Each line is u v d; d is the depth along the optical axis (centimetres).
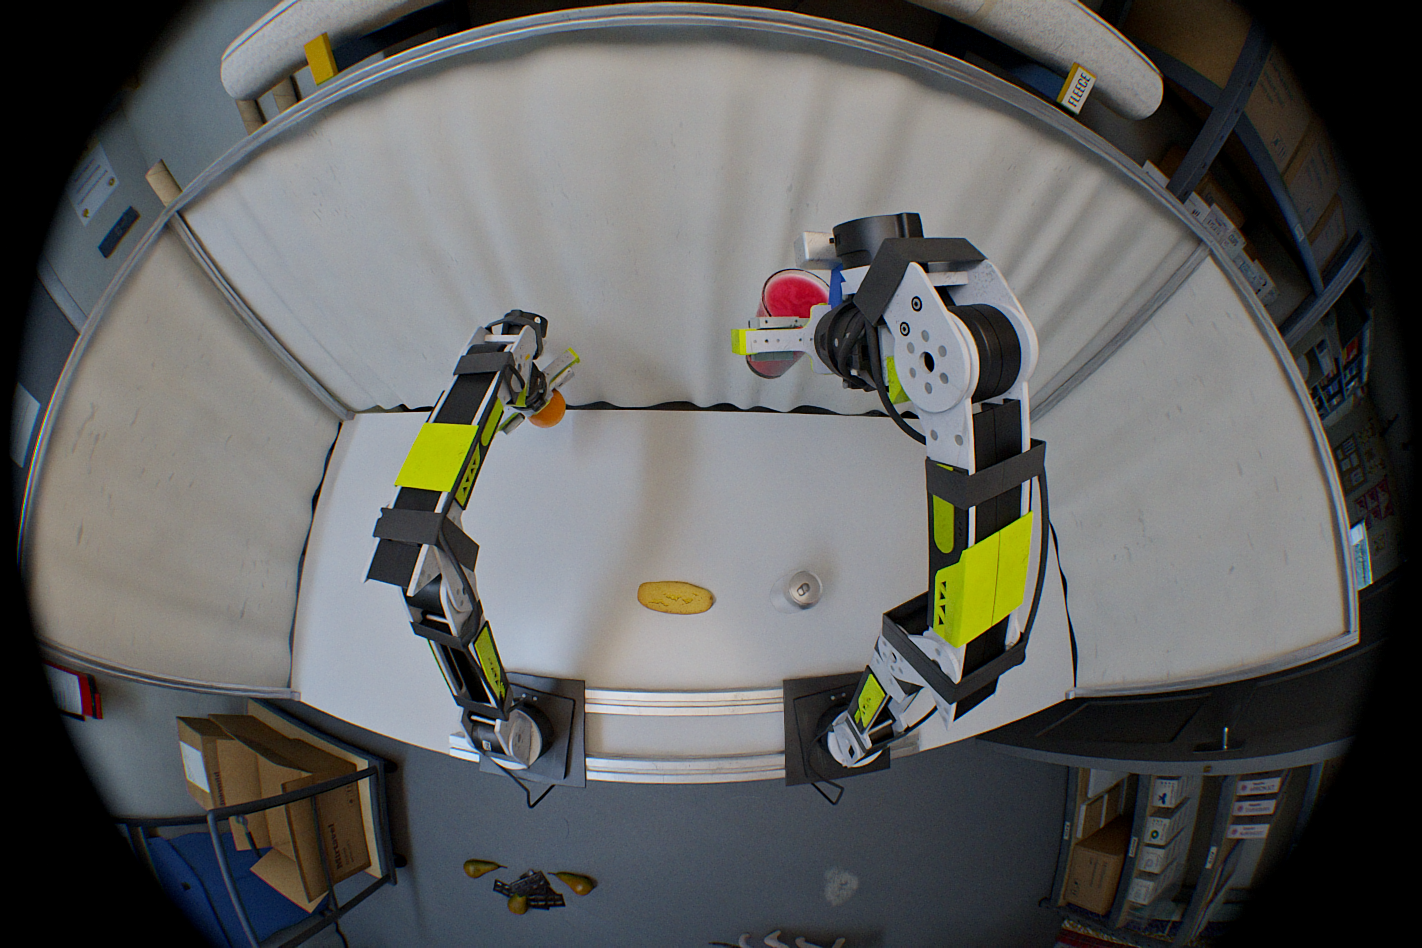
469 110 29.2
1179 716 50.7
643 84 30.8
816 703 57.4
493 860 85.5
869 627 69.0
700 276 55.6
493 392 36.4
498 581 67.8
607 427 83.1
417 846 81.2
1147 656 45.7
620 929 78.0
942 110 30.8
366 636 59.2
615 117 33.5
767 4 48.0
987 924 71.2
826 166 39.7
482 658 35.4
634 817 101.0
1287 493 19.7
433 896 70.9
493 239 46.5
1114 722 73.7
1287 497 19.6
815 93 31.2
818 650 66.9
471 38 20.7
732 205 45.1
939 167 37.5
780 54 27.8
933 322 18.1
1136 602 51.8
